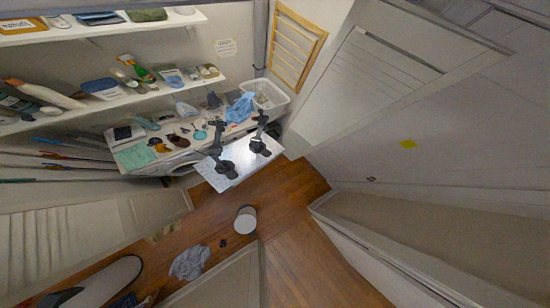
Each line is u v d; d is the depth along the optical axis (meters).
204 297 1.154
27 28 0.477
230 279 1.218
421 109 0.675
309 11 0.713
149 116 1.317
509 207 0.636
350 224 1.120
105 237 0.755
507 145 0.535
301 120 1.119
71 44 0.681
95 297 1.051
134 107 1.169
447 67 0.378
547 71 0.390
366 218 1.118
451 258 0.600
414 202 1.029
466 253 0.591
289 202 1.932
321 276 1.603
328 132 0.978
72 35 0.513
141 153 1.155
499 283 0.470
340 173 1.687
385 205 1.158
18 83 0.597
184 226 1.676
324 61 0.617
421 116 0.693
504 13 0.388
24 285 0.479
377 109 0.607
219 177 1.251
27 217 0.564
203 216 1.742
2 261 0.465
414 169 0.898
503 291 0.439
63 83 0.804
